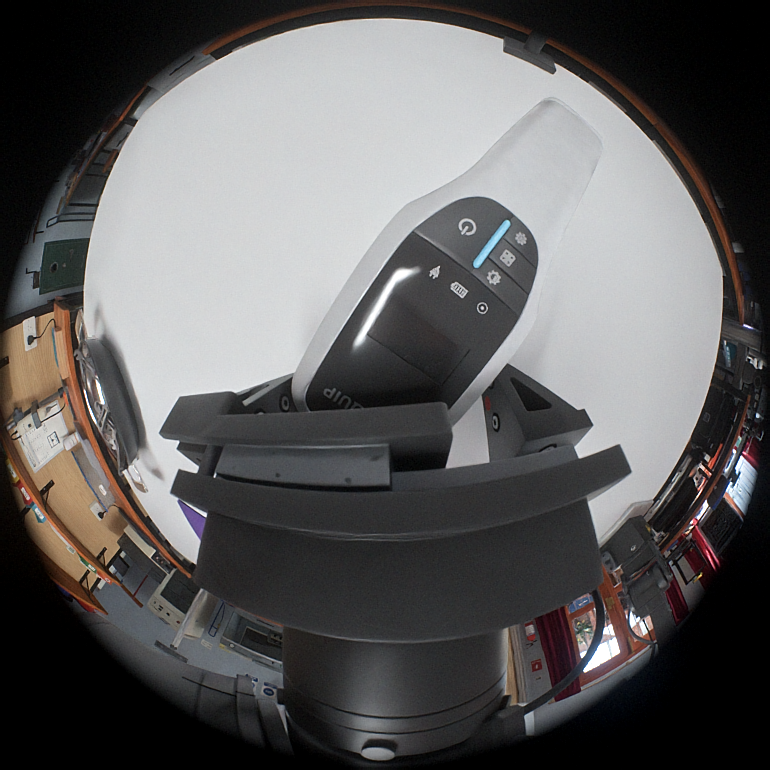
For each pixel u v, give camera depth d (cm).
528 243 5.3
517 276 5.9
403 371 7.4
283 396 8.2
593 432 13.5
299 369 8.1
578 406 12.9
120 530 46.3
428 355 7.3
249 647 76.3
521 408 6.7
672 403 11.1
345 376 7.6
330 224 10.6
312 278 11.8
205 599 94.5
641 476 15.2
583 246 9.0
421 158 8.6
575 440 6.1
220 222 10.5
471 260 5.9
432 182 9.2
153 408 17.3
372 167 9.1
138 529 40.9
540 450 6.3
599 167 5.5
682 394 10.4
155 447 20.1
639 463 14.4
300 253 11.3
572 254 9.4
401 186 9.5
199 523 25.4
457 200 5.2
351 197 9.9
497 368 7.3
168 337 13.9
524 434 5.9
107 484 29.0
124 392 15.7
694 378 9.1
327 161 8.9
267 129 7.4
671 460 14.0
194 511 23.9
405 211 5.9
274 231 10.8
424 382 7.5
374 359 7.4
